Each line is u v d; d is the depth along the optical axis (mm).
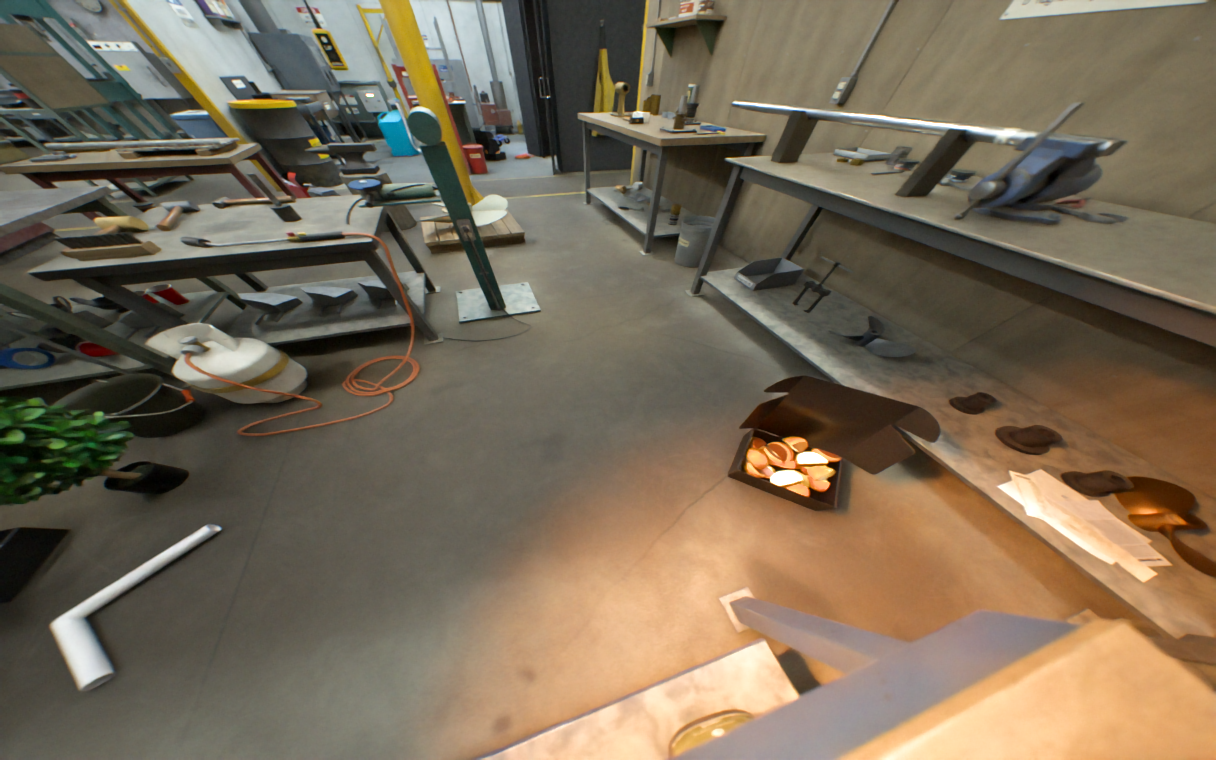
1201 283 604
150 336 1490
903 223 949
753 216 2288
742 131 2066
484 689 766
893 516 1072
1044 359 1219
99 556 966
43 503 1080
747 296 1798
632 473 1178
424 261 2450
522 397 1446
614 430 1318
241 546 989
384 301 1729
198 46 3159
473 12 5779
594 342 1741
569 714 737
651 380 1532
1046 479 1000
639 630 849
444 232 2578
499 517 1059
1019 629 369
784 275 1796
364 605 883
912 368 1372
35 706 739
